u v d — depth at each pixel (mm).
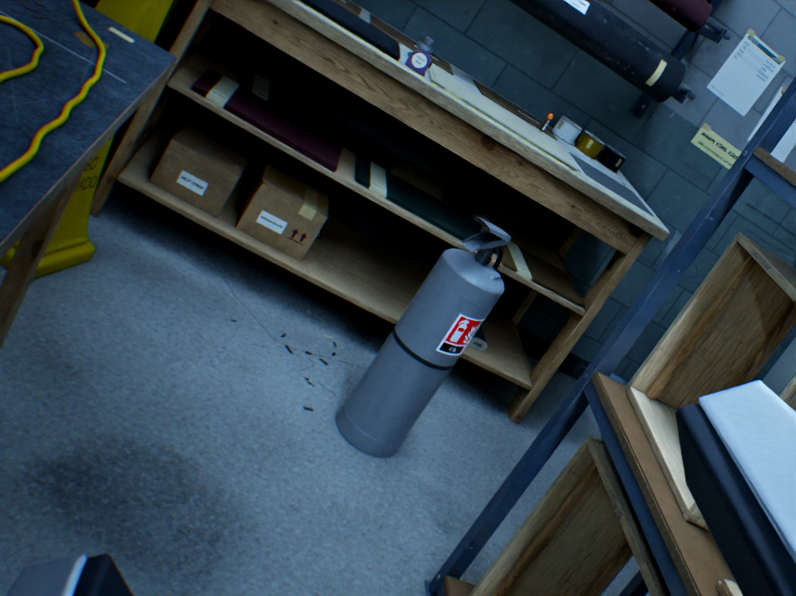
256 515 1936
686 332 1944
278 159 3304
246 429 2187
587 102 3559
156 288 2460
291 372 2562
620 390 1949
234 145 3238
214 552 1750
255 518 1925
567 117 3559
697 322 1941
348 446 2424
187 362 2261
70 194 1484
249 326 2627
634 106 3608
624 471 1686
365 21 2827
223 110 2560
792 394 1507
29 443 1650
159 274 2533
